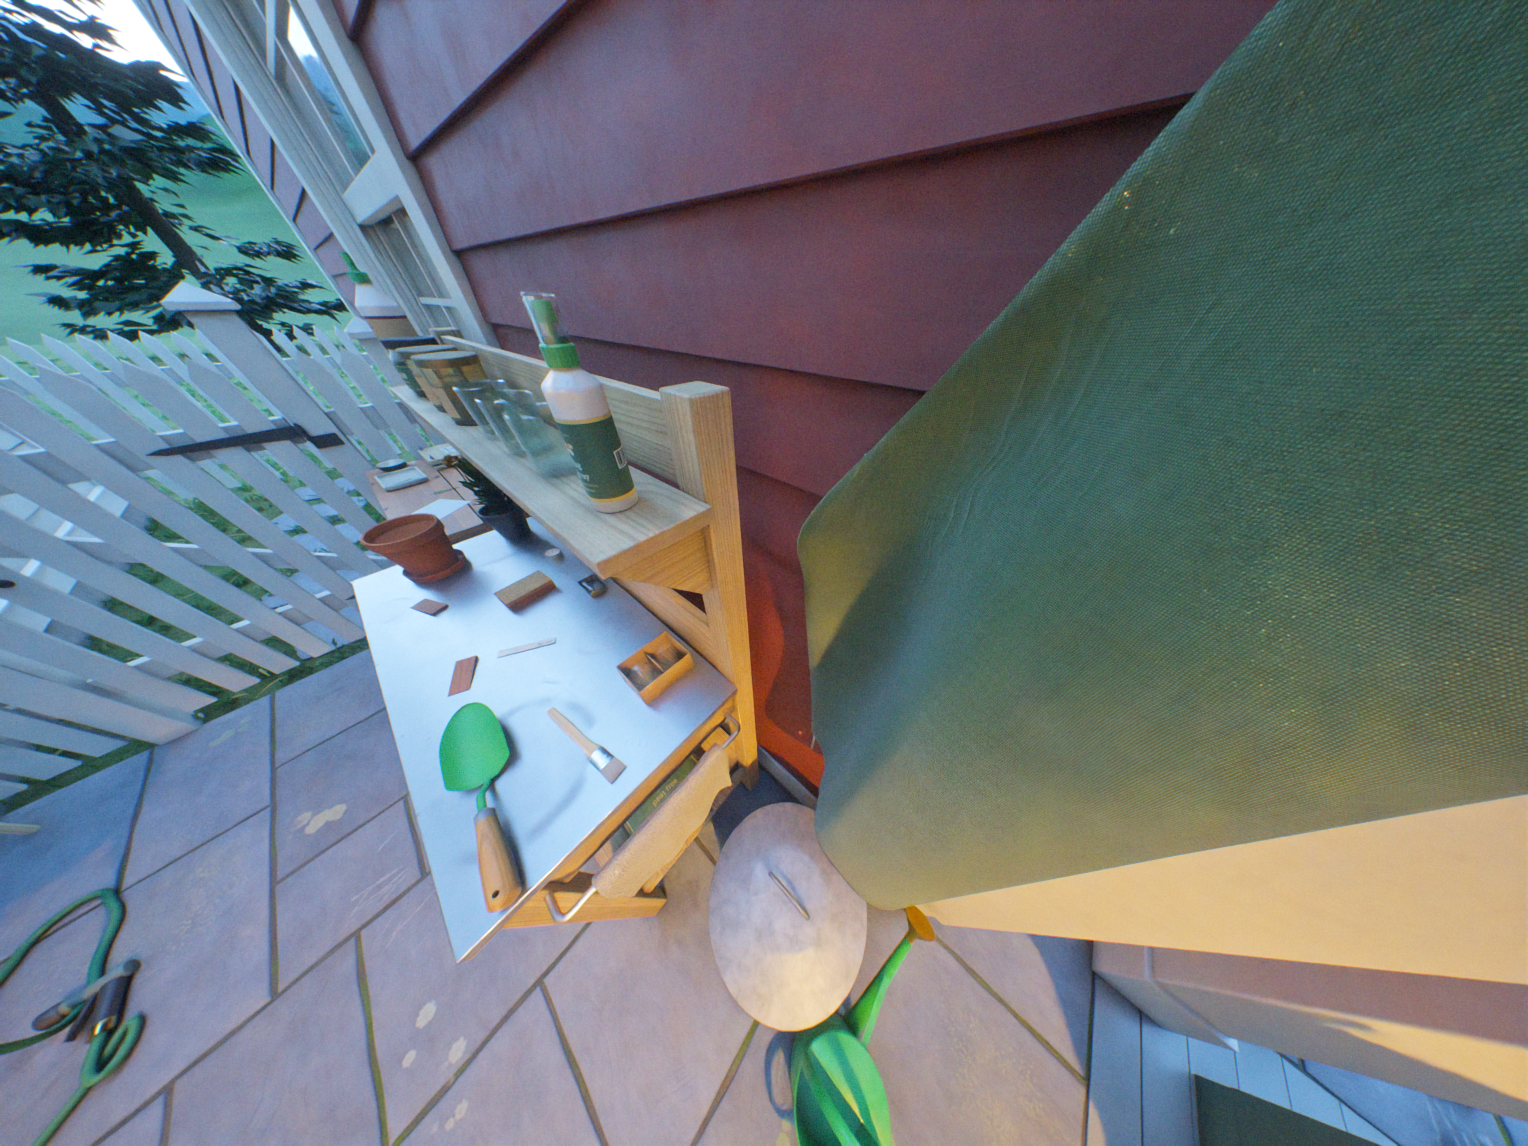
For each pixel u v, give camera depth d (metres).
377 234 1.072
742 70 0.189
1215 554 0.089
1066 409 0.123
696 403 0.249
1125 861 0.154
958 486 0.174
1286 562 0.080
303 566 1.235
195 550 1.060
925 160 0.165
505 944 0.823
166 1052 0.702
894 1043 0.720
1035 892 0.411
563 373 0.220
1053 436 0.129
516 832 0.398
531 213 0.379
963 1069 0.697
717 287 0.275
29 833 0.940
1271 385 0.078
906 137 0.160
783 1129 0.645
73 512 0.887
